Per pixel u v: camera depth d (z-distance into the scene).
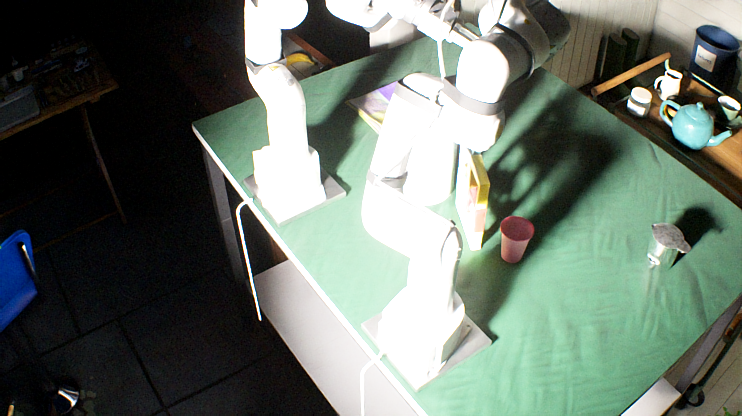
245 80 2.410
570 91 1.782
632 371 1.105
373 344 1.169
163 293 2.390
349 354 1.934
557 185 1.486
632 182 1.495
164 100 2.967
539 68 1.870
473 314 1.217
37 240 2.580
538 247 1.343
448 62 1.884
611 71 3.315
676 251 1.238
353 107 1.678
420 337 1.072
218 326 2.281
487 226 1.389
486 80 0.850
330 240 1.361
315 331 1.997
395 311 1.113
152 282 2.427
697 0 3.217
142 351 2.186
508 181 1.496
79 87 2.184
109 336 2.227
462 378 1.112
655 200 1.448
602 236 1.364
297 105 1.279
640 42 3.582
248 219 2.490
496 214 1.416
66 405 1.957
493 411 1.060
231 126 1.655
